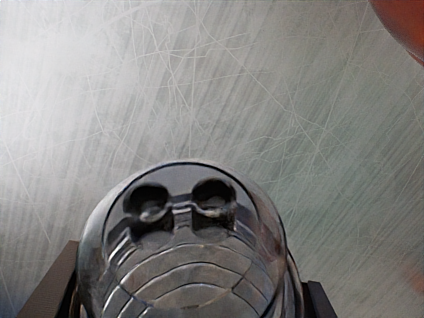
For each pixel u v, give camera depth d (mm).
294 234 255
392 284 315
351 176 232
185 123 190
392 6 97
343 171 229
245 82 182
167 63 170
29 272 233
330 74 188
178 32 163
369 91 198
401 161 232
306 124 203
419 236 281
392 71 193
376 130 214
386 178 239
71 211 210
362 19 174
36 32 153
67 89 169
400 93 202
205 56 171
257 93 187
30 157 186
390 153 227
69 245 72
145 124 186
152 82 174
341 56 183
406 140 223
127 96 176
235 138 201
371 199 248
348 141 215
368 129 213
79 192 204
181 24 161
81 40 158
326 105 198
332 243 268
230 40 169
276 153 211
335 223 256
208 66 174
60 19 152
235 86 183
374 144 220
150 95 178
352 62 186
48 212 208
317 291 82
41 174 193
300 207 241
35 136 180
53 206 206
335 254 277
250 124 197
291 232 253
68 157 190
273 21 167
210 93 183
